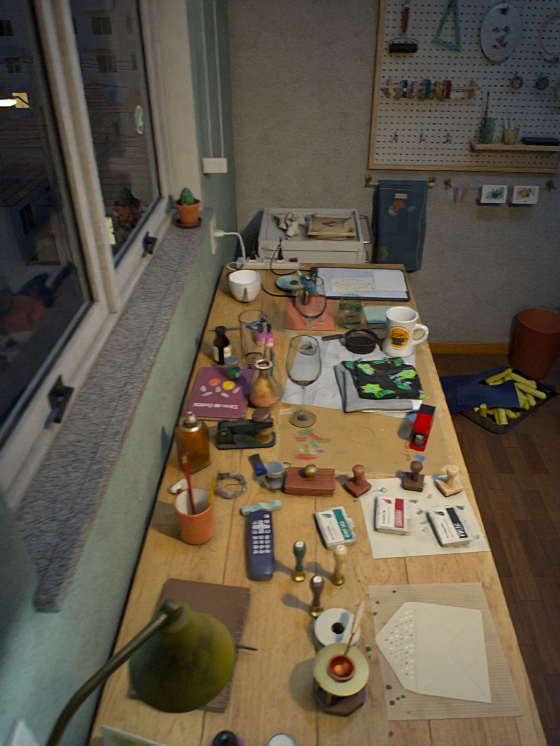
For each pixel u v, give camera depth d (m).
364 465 1.289
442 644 0.942
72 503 0.799
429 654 0.928
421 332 1.753
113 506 0.975
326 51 2.246
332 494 1.206
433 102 2.317
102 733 0.779
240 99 2.360
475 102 2.310
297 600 1.014
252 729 0.837
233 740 0.767
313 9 2.164
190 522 1.067
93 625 0.883
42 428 0.901
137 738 0.761
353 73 2.288
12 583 0.629
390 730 0.835
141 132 1.451
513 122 2.266
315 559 1.085
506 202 2.565
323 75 2.297
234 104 2.372
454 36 2.177
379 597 1.017
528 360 2.777
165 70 1.535
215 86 1.951
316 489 1.199
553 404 2.677
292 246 2.216
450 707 0.860
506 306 2.864
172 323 1.394
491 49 2.174
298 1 2.150
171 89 1.562
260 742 0.822
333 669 0.853
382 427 1.394
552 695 1.593
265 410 1.313
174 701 0.563
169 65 1.527
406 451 1.325
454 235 2.663
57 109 0.943
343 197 2.581
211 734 0.831
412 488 1.218
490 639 0.949
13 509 0.779
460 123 2.359
